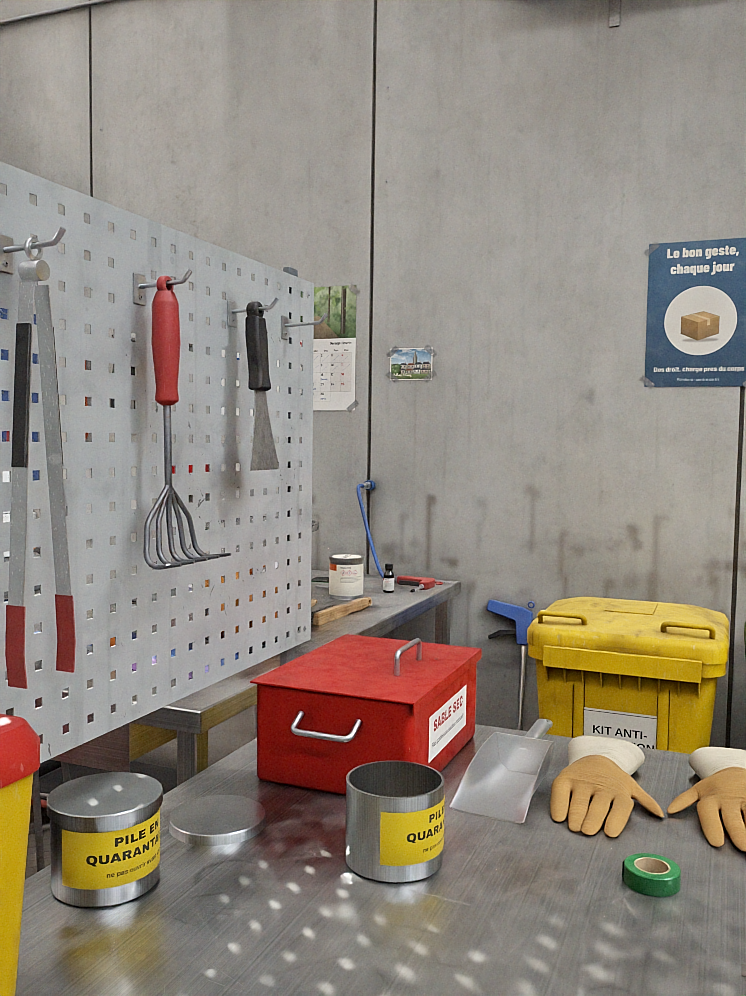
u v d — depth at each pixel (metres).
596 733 2.177
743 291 2.494
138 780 0.911
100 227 0.933
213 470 1.155
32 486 0.857
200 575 1.136
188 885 0.880
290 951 0.769
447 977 0.735
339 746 1.101
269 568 1.307
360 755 1.091
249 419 1.236
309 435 1.414
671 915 0.837
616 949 0.779
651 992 0.719
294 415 1.363
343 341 2.967
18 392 0.789
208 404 1.138
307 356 1.396
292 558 1.375
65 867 0.835
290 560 1.369
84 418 0.922
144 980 0.725
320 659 1.258
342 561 2.453
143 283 1.001
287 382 1.337
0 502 0.820
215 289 1.143
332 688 1.112
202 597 1.143
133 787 0.892
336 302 2.969
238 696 1.552
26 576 0.854
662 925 0.819
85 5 3.266
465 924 0.816
